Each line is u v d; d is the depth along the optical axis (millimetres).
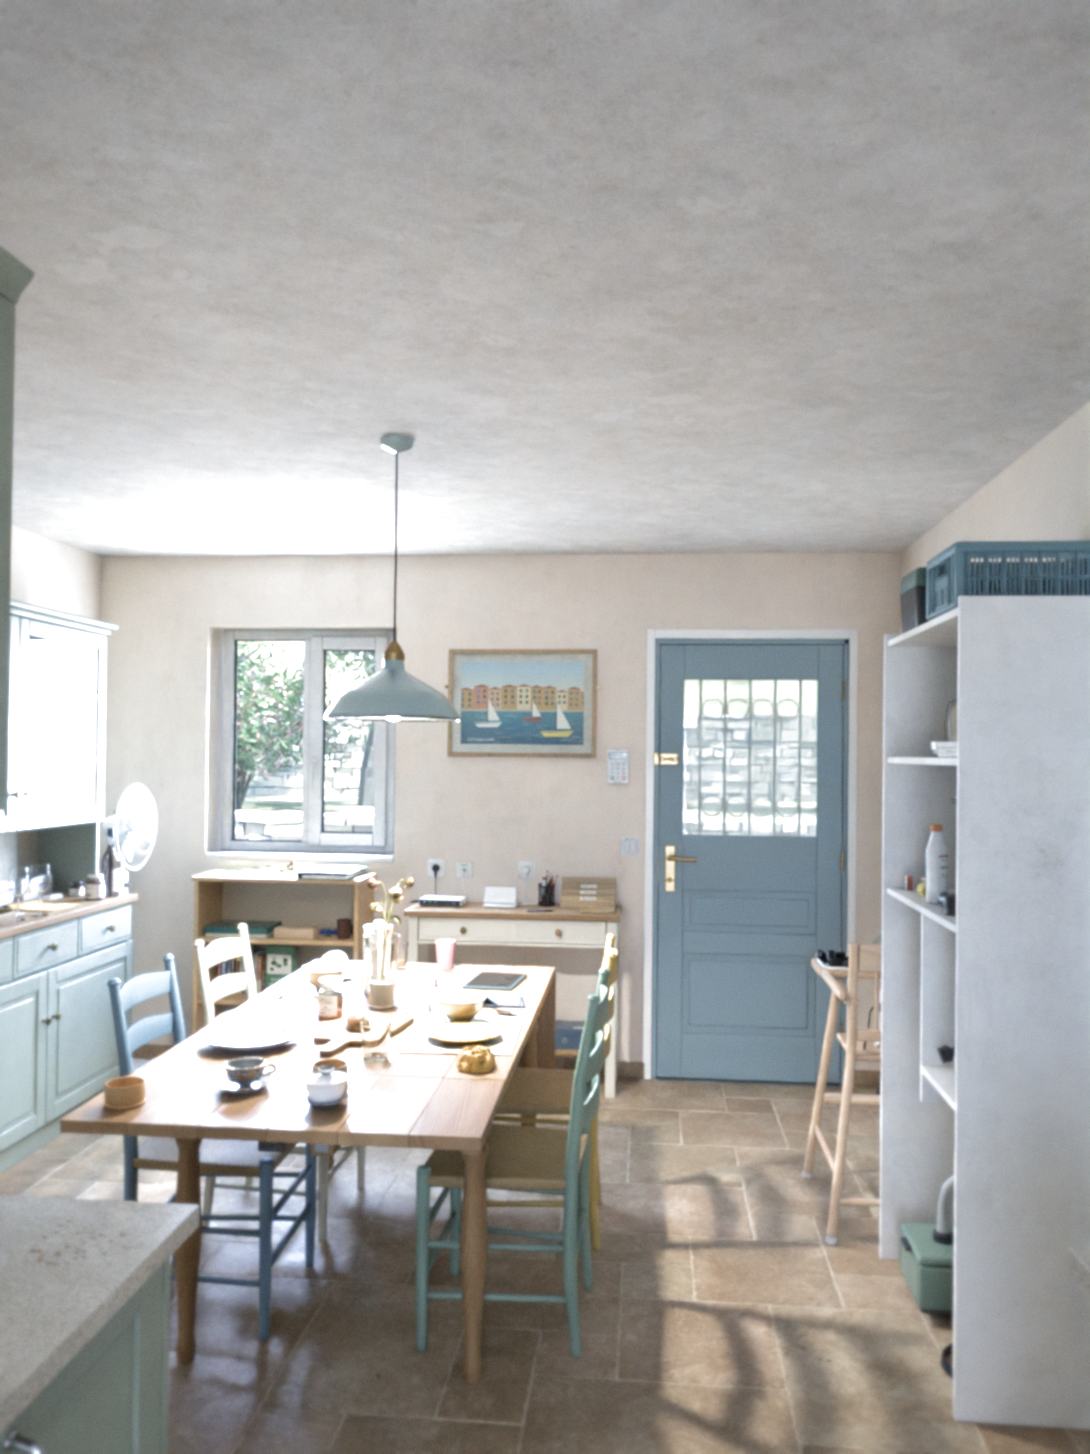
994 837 2558
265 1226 2861
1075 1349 2526
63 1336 1175
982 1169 2550
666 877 5218
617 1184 3928
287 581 5406
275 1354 2798
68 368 2773
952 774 3367
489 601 5315
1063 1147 2535
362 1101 2453
